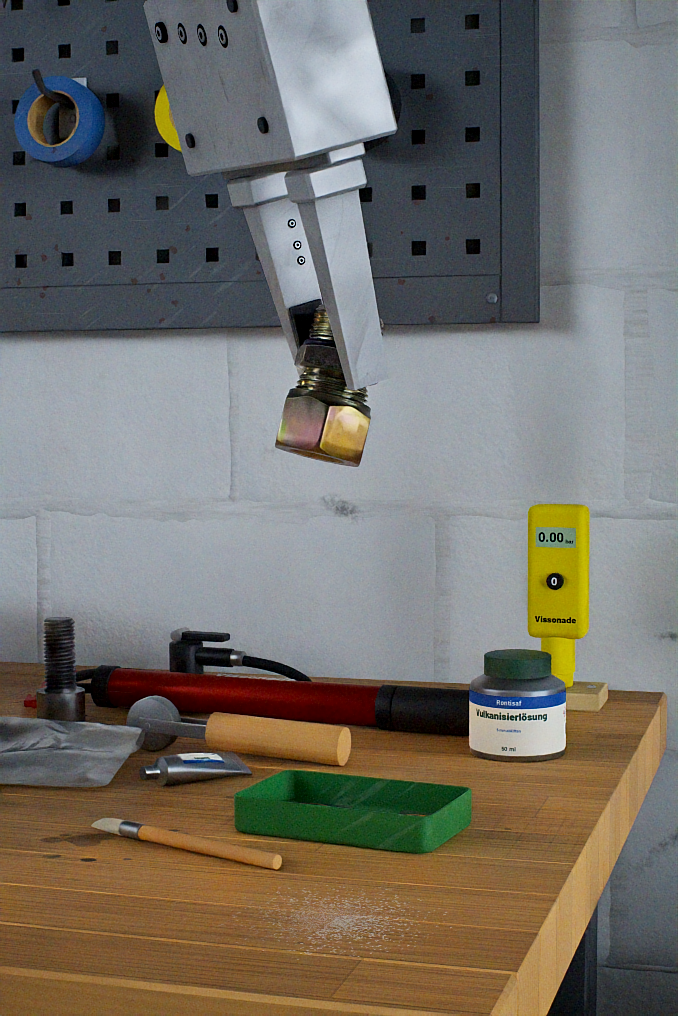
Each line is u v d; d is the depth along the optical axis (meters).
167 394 1.220
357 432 0.657
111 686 1.060
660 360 1.117
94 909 0.659
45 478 1.253
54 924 0.641
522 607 1.156
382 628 1.187
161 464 1.225
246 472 1.206
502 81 1.110
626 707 1.062
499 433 1.151
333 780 0.813
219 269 1.178
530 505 1.148
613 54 1.108
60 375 1.244
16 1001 0.592
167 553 1.231
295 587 1.206
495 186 1.117
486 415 1.153
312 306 0.683
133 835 0.758
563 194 1.125
